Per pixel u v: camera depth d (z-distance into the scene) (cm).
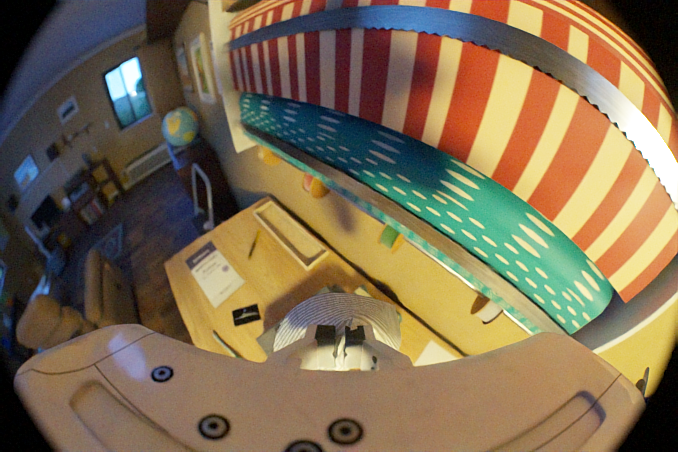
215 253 65.0
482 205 16.8
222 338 46.9
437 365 5.1
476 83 10.5
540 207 11.3
